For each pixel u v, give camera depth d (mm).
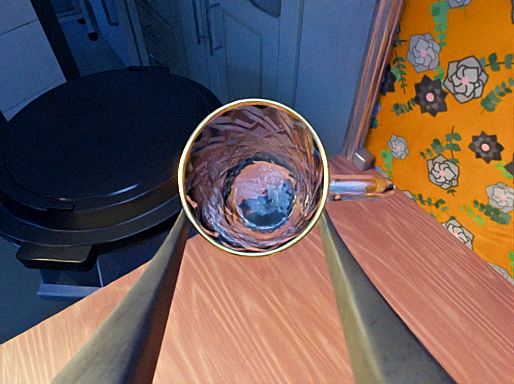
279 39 844
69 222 598
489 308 473
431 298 482
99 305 473
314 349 437
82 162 667
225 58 1124
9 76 1066
